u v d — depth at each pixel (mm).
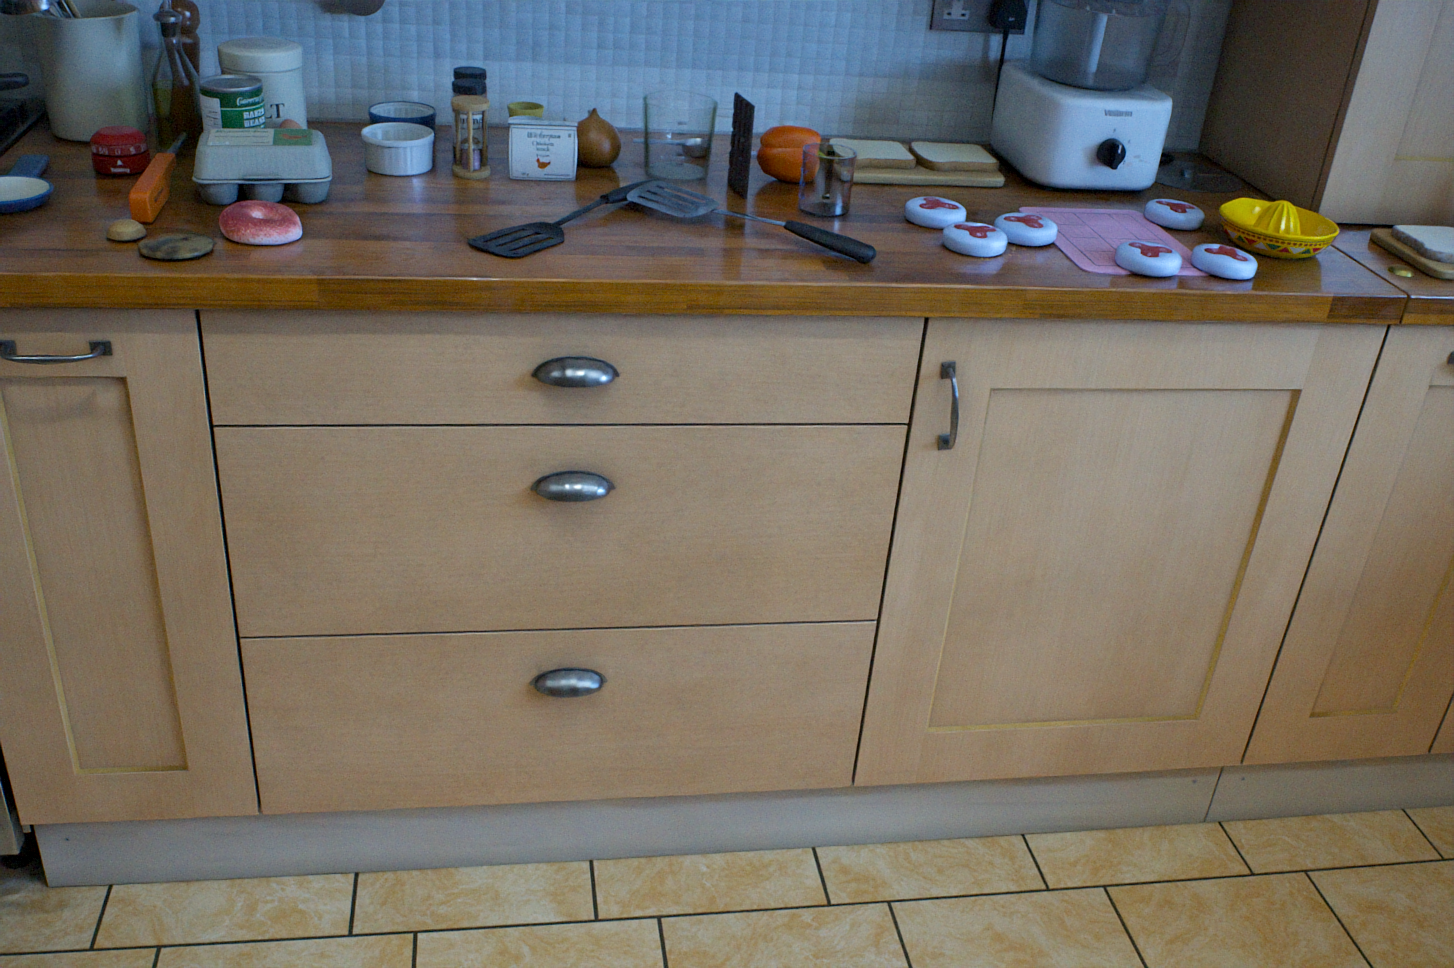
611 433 1554
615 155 1794
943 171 1867
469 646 1670
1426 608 1905
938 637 1780
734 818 1937
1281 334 1630
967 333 1562
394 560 1592
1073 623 1814
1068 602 1794
